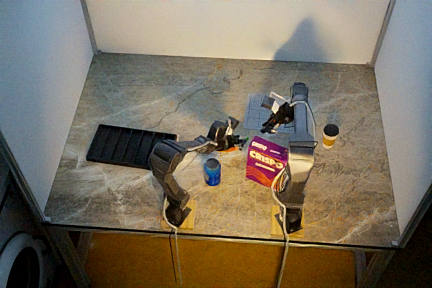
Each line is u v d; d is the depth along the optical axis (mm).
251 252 2745
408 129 1982
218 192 2141
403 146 2030
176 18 2457
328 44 2500
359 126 2339
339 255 2726
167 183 1783
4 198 2032
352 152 2252
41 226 2406
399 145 2082
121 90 2501
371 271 2174
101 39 2600
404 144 2019
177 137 2314
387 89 2303
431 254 2721
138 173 2206
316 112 2394
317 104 2423
